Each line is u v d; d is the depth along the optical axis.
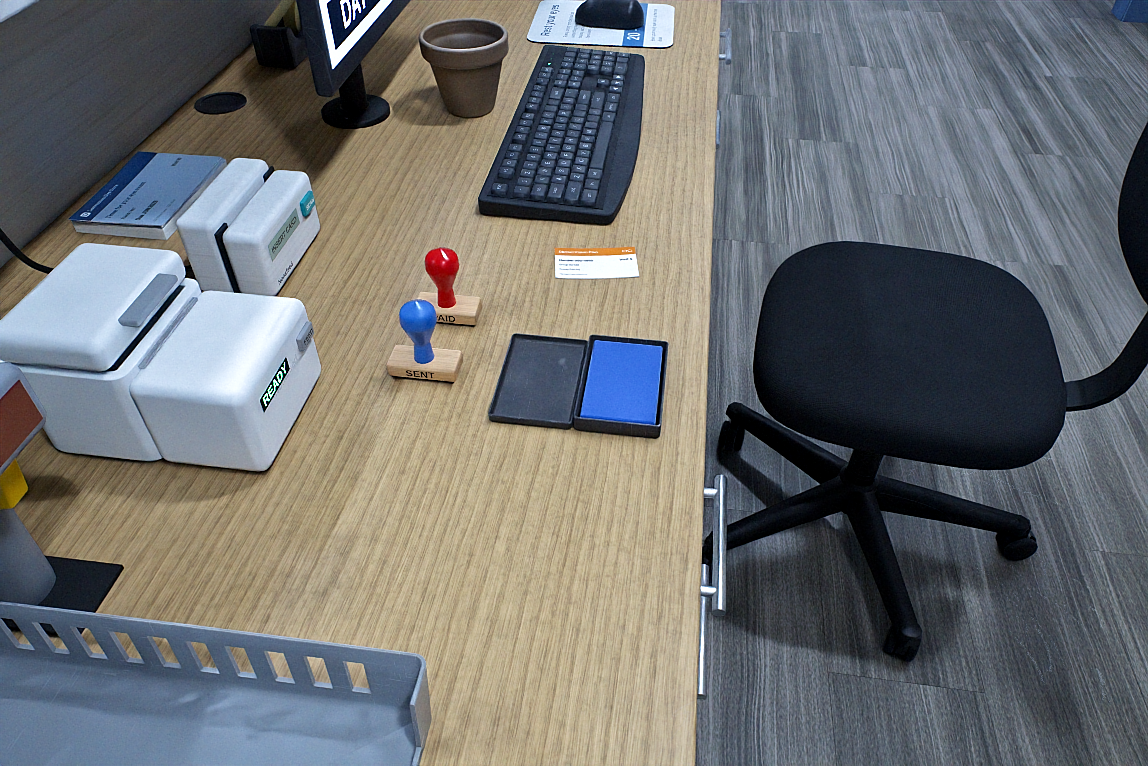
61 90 0.918
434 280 0.760
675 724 0.511
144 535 0.612
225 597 0.574
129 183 0.945
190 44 1.143
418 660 0.472
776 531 1.464
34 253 0.874
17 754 0.493
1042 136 2.733
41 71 0.888
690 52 1.283
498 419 0.694
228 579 0.585
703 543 1.539
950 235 2.303
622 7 1.325
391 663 0.479
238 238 0.769
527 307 0.814
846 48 3.273
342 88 1.083
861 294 1.296
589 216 0.916
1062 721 1.301
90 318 0.597
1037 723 1.298
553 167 0.973
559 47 1.243
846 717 1.301
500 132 1.085
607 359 0.737
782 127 2.777
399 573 0.589
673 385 0.733
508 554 0.601
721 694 1.326
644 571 0.591
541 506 0.634
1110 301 2.086
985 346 1.212
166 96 1.101
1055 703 1.322
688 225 0.924
